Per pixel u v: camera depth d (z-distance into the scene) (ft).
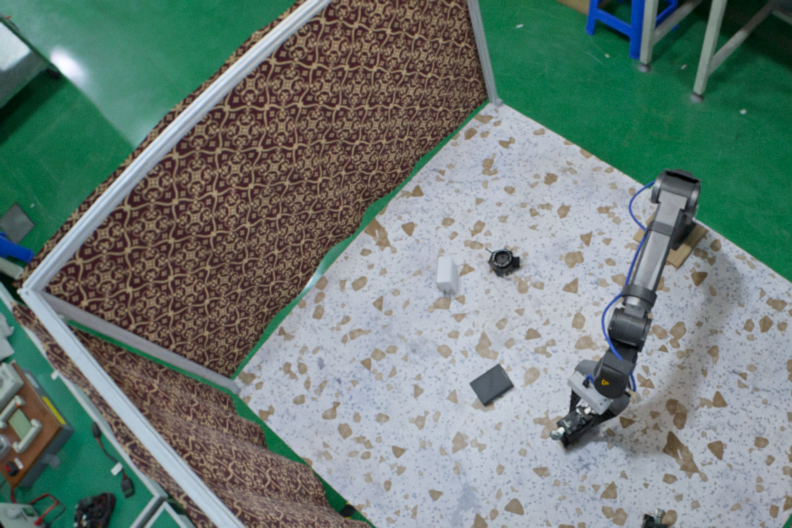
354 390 4.443
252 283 4.120
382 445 4.330
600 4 8.400
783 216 7.474
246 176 3.480
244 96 3.040
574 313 4.578
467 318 4.581
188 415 3.392
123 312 3.204
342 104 3.736
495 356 4.497
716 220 7.460
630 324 3.240
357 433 4.355
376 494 4.235
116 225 2.842
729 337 4.513
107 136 8.140
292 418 4.391
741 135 7.822
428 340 4.539
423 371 4.474
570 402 4.072
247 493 3.064
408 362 4.495
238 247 3.751
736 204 7.523
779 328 4.529
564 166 4.935
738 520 4.156
